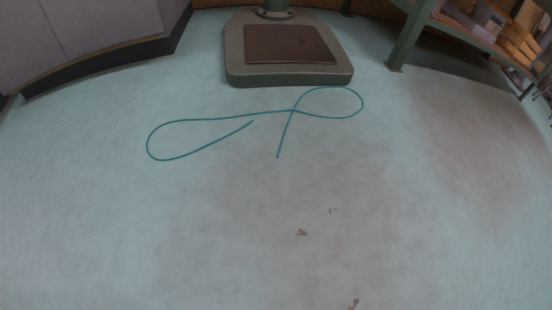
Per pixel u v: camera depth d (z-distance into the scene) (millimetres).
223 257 294
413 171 403
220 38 614
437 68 687
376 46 686
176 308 242
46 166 324
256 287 275
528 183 423
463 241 321
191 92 469
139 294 242
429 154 432
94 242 269
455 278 280
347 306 264
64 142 366
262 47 502
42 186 296
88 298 212
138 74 503
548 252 270
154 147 383
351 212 348
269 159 390
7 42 185
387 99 517
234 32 556
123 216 304
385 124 466
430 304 257
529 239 308
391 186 380
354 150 417
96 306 209
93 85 478
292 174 378
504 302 226
